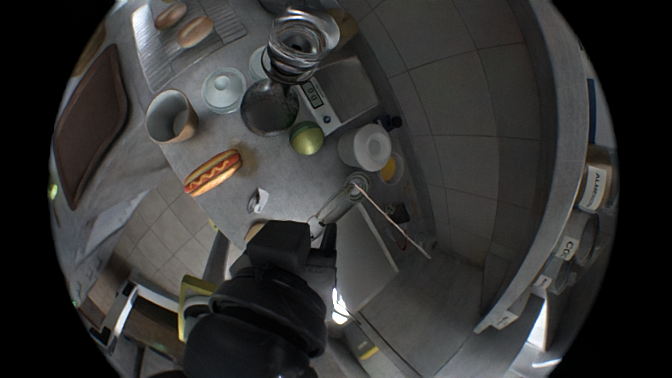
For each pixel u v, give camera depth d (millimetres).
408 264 745
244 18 269
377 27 323
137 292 162
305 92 375
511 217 323
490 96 232
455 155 416
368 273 622
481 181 378
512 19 76
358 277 601
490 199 374
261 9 279
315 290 84
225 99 278
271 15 298
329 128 422
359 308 639
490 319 206
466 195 456
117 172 238
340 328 1970
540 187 124
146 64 176
